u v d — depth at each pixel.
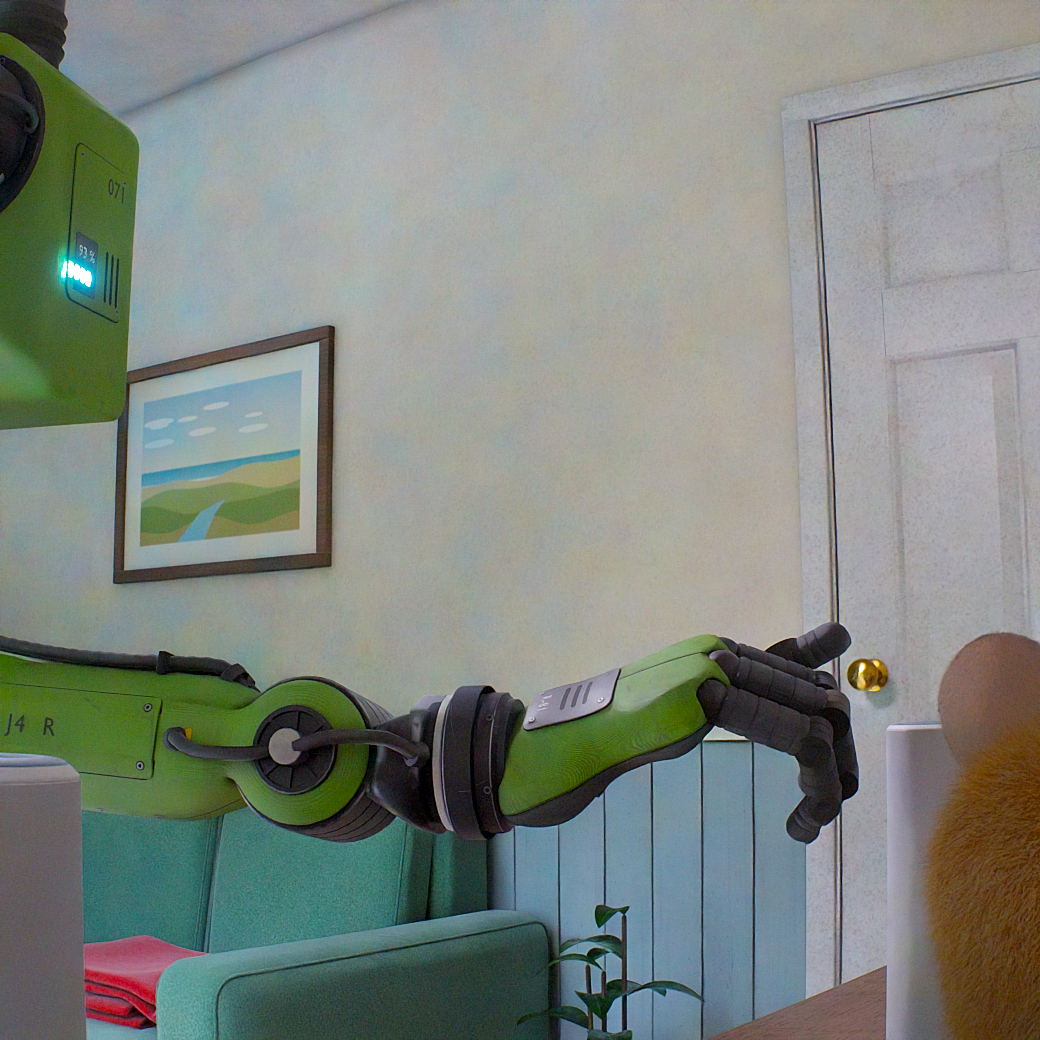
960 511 2.389
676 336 2.735
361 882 2.675
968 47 2.440
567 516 2.837
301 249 3.332
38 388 0.919
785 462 2.581
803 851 2.478
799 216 2.591
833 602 2.500
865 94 2.534
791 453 2.575
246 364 3.384
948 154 2.450
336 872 2.710
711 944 2.559
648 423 2.752
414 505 3.060
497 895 2.837
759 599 2.584
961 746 0.245
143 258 3.668
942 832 0.225
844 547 2.501
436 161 3.122
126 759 0.641
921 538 2.426
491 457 2.956
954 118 2.448
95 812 3.157
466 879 2.757
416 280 3.119
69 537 3.730
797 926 2.468
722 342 2.677
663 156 2.789
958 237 2.432
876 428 2.487
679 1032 2.576
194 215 3.568
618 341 2.808
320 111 3.347
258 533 3.305
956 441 2.404
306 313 3.300
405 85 3.199
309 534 3.212
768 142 2.658
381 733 0.609
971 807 0.213
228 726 0.636
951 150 2.447
